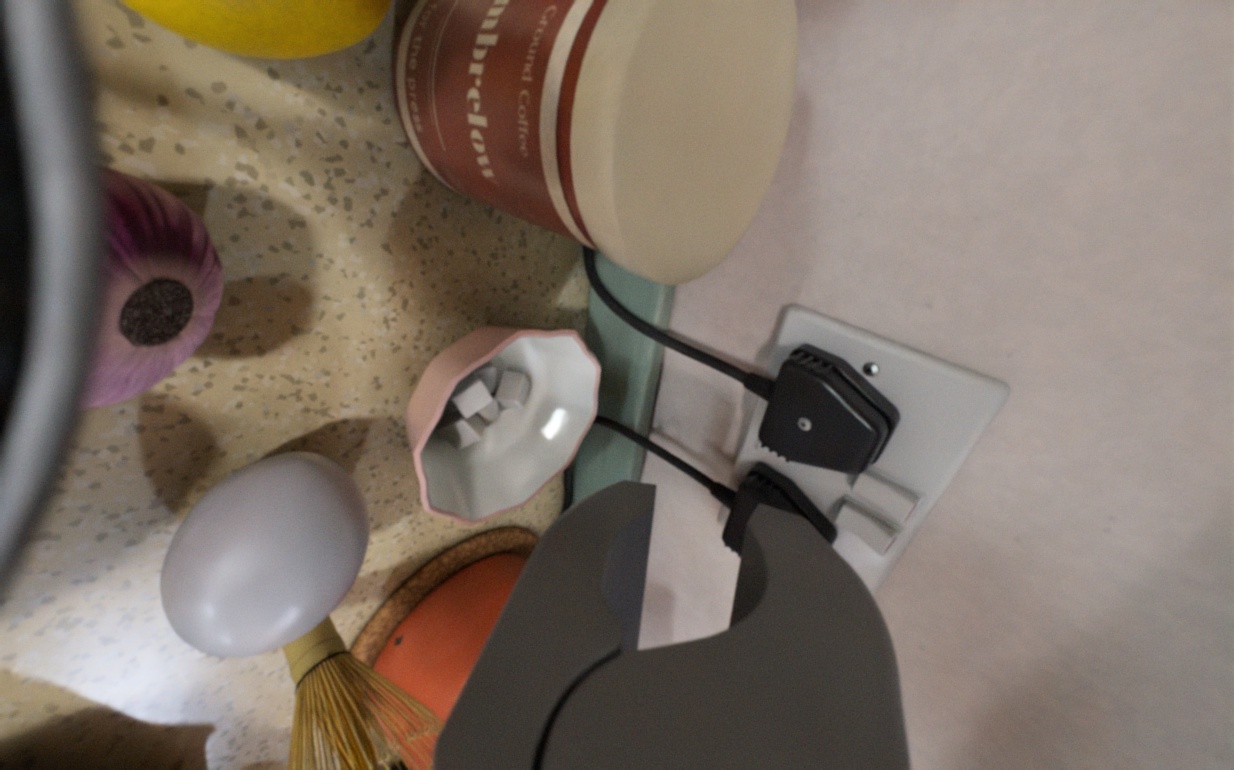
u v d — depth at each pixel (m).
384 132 0.175
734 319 0.250
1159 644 0.168
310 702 0.202
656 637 0.396
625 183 0.110
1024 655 0.199
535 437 0.275
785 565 0.109
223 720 0.238
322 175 0.167
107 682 0.190
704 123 0.122
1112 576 0.171
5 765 0.178
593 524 0.119
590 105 0.104
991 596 0.200
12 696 0.170
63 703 0.183
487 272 0.236
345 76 0.159
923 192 0.175
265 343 0.176
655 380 0.292
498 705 0.070
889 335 0.198
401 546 0.274
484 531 0.327
